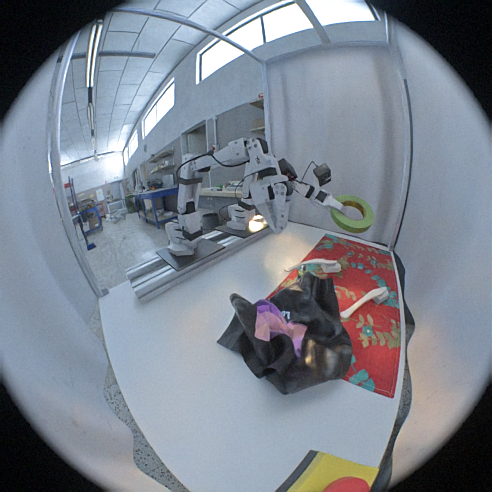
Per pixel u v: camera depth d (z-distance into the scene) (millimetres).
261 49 912
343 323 240
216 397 150
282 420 118
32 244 79
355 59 221
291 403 137
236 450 85
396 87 199
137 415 104
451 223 119
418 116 177
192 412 127
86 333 150
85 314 226
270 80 497
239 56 1106
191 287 362
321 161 571
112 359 172
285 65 411
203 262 429
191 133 2933
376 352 171
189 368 187
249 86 1322
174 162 3121
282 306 268
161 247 2385
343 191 566
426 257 195
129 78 1585
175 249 412
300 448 80
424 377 80
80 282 239
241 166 1982
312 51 295
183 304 311
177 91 2119
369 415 90
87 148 4326
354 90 323
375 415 86
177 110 2363
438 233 157
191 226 382
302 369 155
